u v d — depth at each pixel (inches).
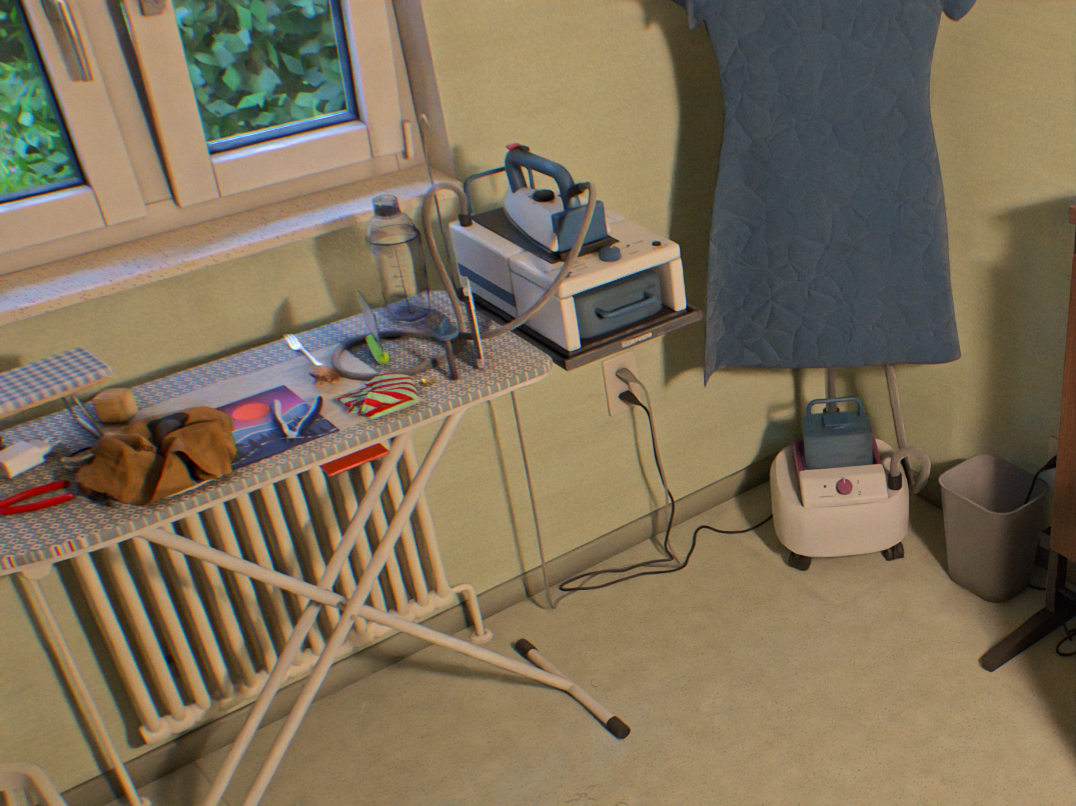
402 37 102.32
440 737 112.43
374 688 117.17
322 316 102.50
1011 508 129.34
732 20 103.54
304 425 83.61
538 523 118.52
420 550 115.35
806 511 126.67
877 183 112.63
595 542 130.82
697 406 133.48
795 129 108.84
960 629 124.75
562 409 121.99
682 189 121.34
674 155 119.21
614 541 132.43
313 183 102.25
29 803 96.50
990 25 110.18
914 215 114.33
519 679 118.37
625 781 108.68
